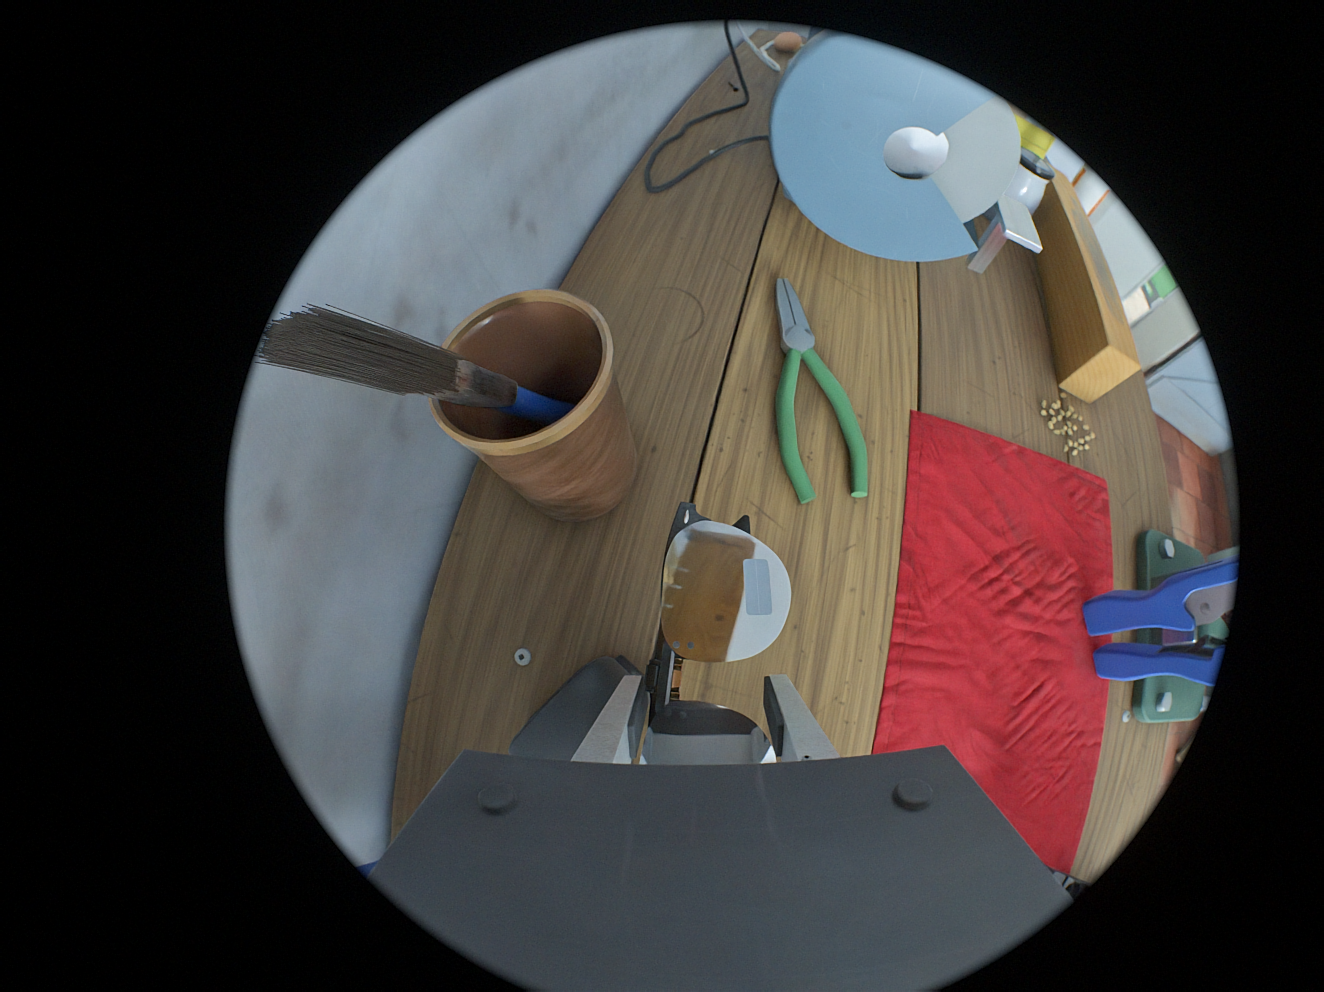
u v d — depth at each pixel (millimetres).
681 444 268
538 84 176
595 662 182
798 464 260
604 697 170
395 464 195
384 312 156
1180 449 1514
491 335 169
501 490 249
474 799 54
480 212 193
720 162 355
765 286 310
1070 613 264
